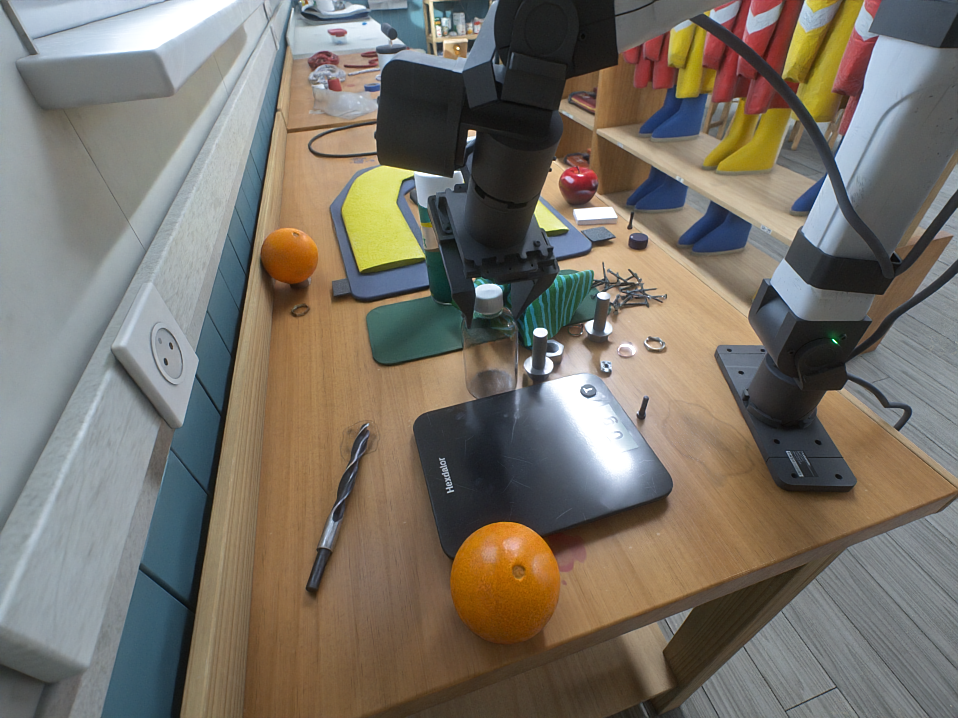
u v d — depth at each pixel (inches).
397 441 19.21
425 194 22.06
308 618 14.16
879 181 12.18
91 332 12.06
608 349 23.09
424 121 11.46
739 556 15.10
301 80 78.03
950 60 10.03
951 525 51.66
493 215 13.80
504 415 19.14
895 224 12.97
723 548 15.32
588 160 130.45
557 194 37.78
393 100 11.33
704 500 16.67
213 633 11.83
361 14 142.07
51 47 13.17
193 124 24.57
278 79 70.67
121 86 12.25
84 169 13.43
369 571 15.19
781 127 75.48
